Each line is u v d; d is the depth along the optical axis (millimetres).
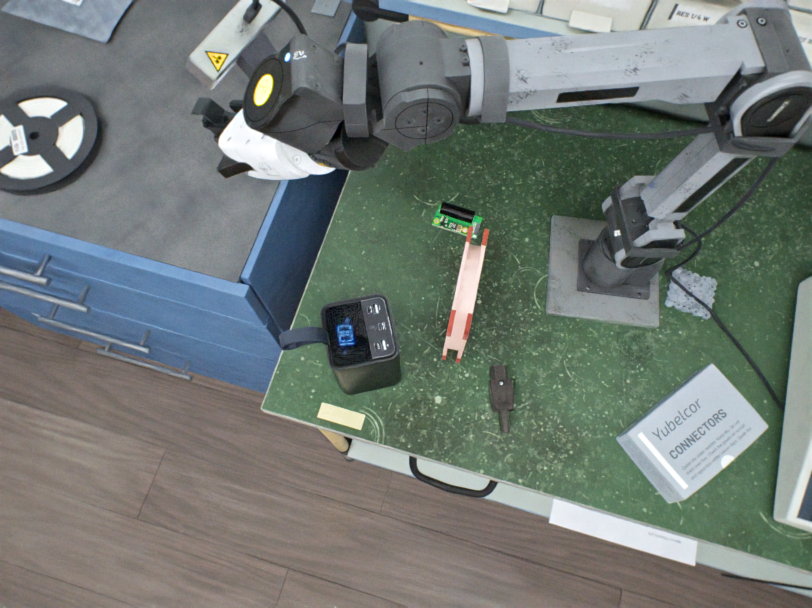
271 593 1505
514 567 1526
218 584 1512
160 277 813
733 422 752
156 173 828
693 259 884
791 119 483
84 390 1684
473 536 1551
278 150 527
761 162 942
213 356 1288
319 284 871
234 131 574
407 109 431
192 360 1427
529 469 780
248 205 810
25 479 1600
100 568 1525
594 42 452
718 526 756
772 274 876
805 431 736
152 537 1550
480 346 838
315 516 1568
